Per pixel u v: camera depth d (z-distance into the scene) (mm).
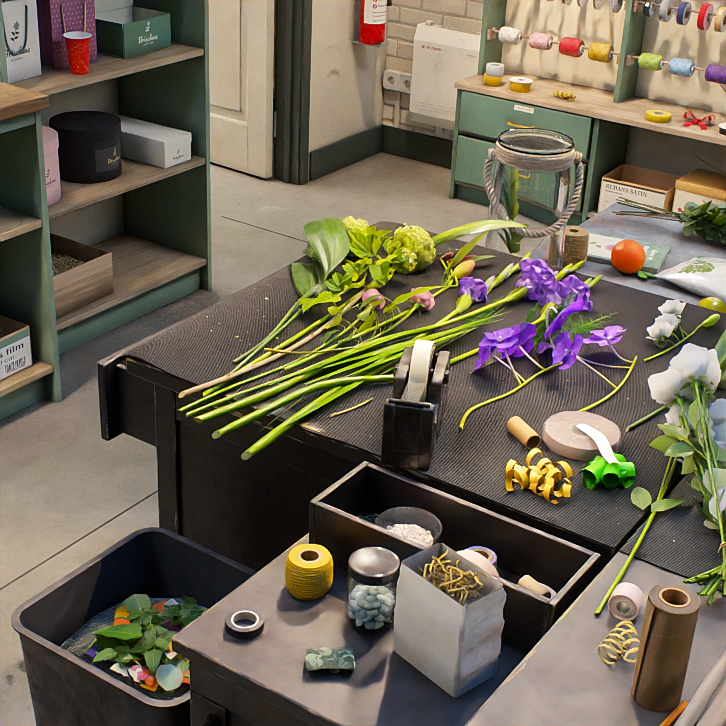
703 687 1212
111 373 2143
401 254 2232
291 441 1896
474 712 1437
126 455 3390
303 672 1484
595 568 1576
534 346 2083
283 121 5327
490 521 1651
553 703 1326
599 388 1960
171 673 1805
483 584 1469
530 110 4965
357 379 1910
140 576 2037
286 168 5394
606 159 5006
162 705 1665
